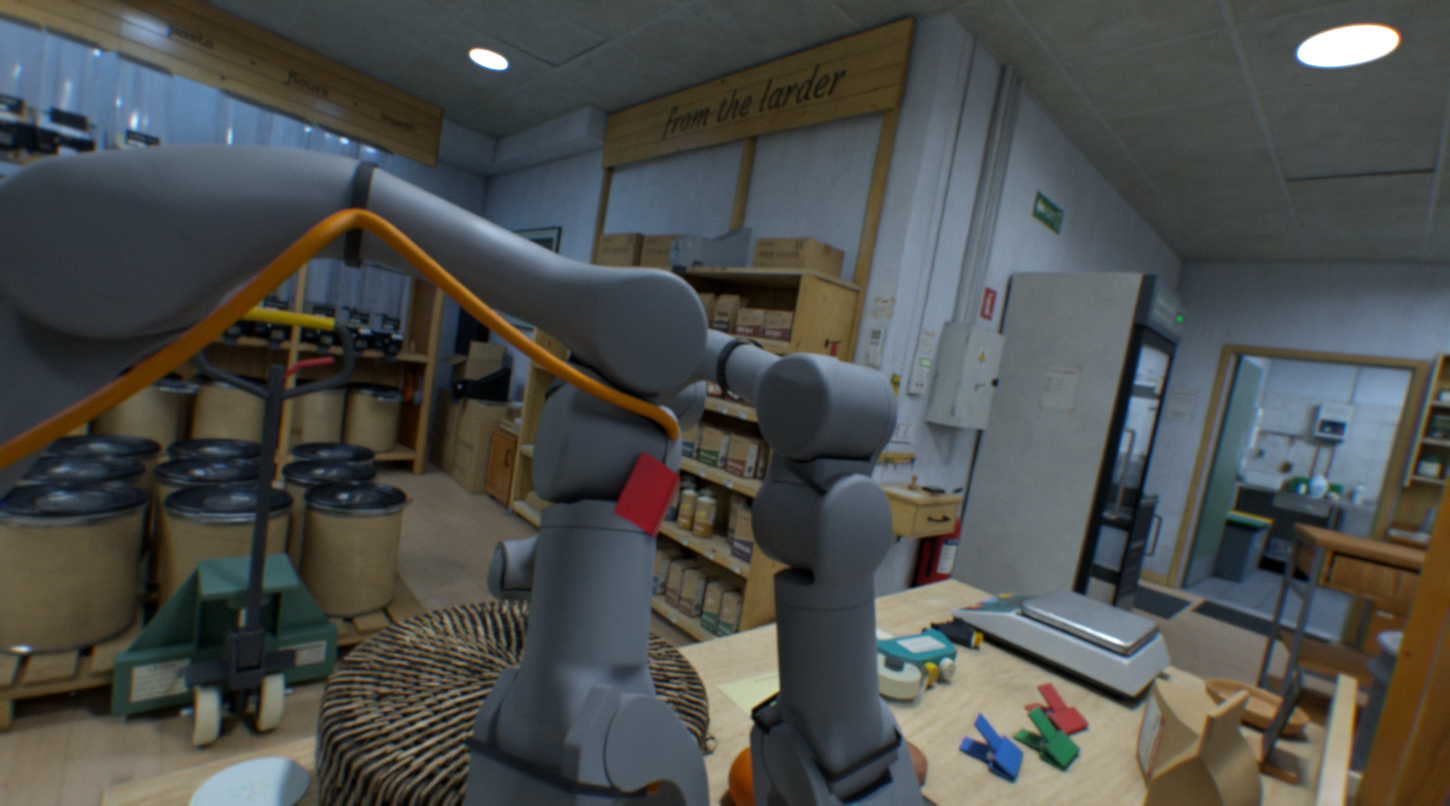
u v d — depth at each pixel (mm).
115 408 3379
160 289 230
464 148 5076
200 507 1930
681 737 321
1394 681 908
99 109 3803
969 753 721
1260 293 4990
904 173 2546
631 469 336
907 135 2546
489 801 294
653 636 610
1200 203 3989
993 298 3107
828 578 366
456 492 4490
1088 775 721
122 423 3400
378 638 518
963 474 3239
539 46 3391
